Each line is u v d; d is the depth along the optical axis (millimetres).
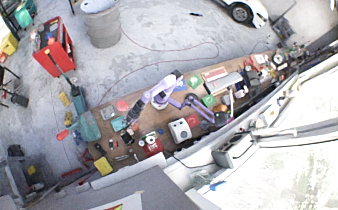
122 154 982
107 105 1047
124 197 426
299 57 2282
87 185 733
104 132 990
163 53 2403
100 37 1872
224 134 848
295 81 1288
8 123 1308
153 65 2294
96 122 993
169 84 714
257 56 1684
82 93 1896
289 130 536
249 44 3203
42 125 1584
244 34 3287
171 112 1157
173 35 2578
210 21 3023
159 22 2601
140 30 2435
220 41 2877
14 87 1495
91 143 942
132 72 2175
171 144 1089
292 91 1015
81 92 1830
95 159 919
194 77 1294
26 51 1712
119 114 1053
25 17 1431
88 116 933
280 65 1866
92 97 1923
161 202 309
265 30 3903
